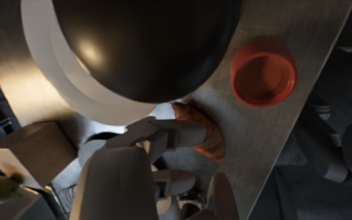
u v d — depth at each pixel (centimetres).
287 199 125.3
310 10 18.3
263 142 27.5
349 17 82.8
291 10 18.8
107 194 7.4
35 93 41.2
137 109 31.3
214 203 11.5
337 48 56.8
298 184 137.2
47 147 41.3
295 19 19.0
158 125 14.4
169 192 17.2
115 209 7.0
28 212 66.4
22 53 36.0
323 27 18.6
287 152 126.9
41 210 71.7
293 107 23.5
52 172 41.7
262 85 18.8
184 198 36.7
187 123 15.9
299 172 131.7
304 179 133.2
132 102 31.4
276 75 17.8
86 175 8.2
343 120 104.8
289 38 20.0
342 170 45.8
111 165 8.8
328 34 18.7
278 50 16.3
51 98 40.1
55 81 34.8
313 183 132.3
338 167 46.2
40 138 40.2
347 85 41.2
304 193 139.4
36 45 31.8
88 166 8.7
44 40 31.1
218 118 28.0
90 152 43.8
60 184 62.9
